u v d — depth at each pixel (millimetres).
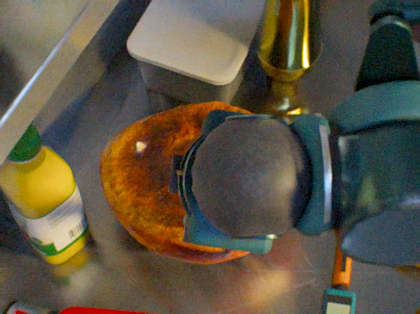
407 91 543
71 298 1018
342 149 532
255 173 529
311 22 1026
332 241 1049
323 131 540
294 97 1164
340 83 1175
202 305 1009
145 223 936
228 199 535
